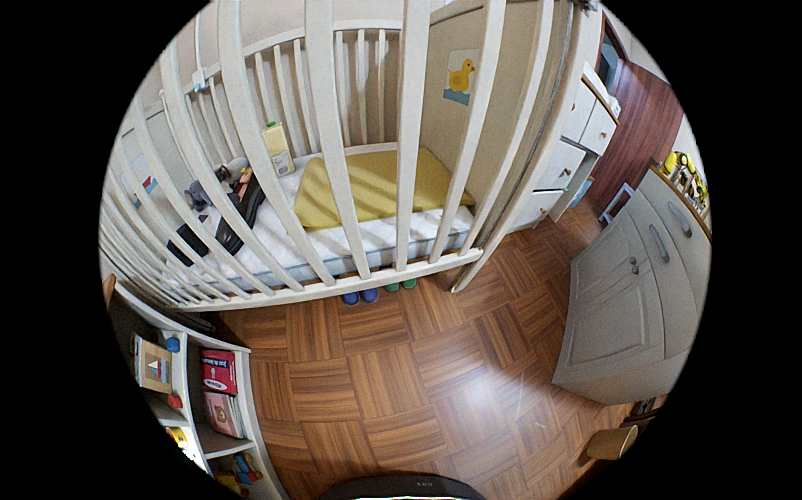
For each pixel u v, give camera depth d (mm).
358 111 628
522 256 817
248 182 382
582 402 285
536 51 85
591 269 558
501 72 218
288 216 185
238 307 305
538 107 188
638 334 142
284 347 490
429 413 393
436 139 572
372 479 181
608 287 387
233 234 295
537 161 223
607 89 733
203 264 176
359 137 728
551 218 1043
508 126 269
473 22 184
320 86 97
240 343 449
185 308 231
